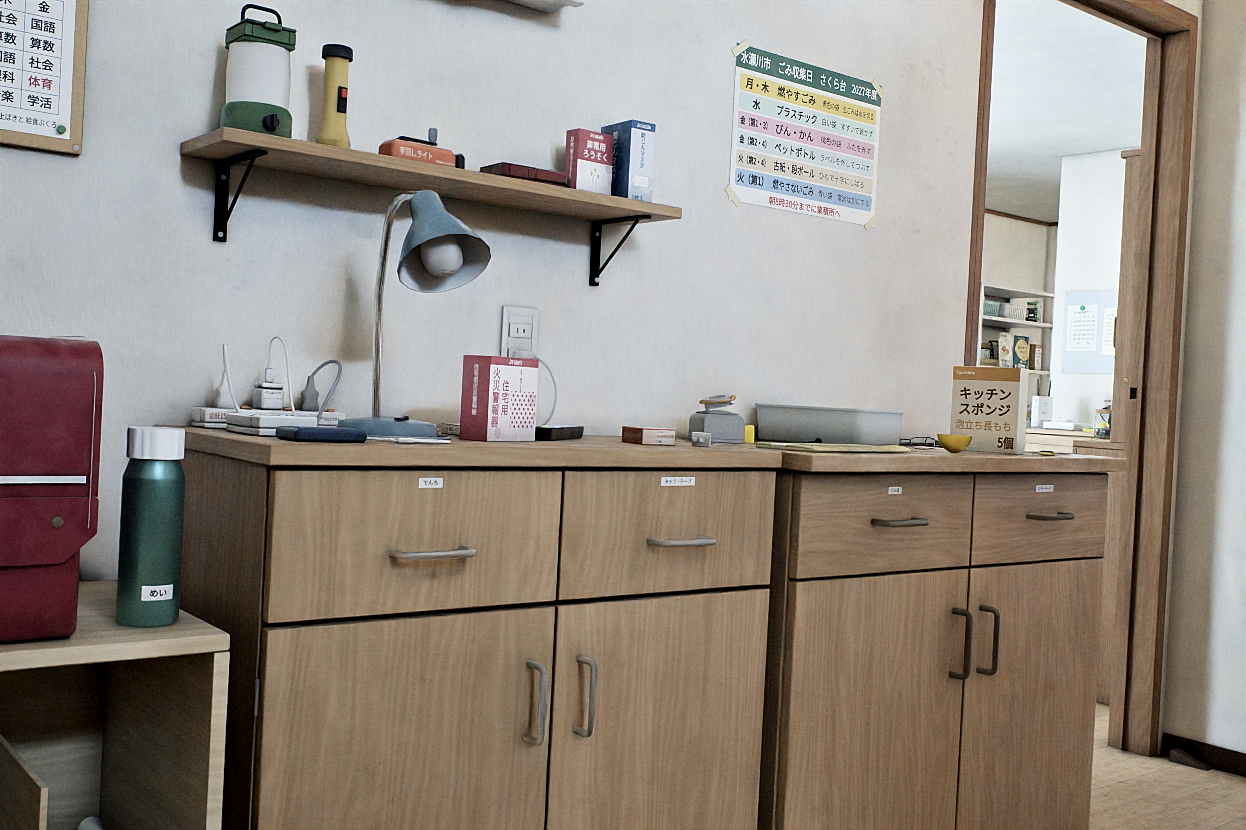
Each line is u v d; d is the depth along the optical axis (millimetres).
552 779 1746
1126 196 4264
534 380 1895
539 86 2198
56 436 1342
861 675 2120
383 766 1578
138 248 1779
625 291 2338
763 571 1992
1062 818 2529
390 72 2016
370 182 1970
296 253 1928
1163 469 3617
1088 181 7349
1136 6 3422
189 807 1482
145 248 1785
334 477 1520
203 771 1449
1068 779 2537
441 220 1664
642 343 2369
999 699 2375
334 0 1951
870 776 2145
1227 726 3520
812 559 2031
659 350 2396
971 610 2308
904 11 2809
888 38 2778
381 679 1572
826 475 2044
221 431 1701
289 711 1496
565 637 1750
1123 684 3683
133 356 1781
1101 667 4277
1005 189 8680
